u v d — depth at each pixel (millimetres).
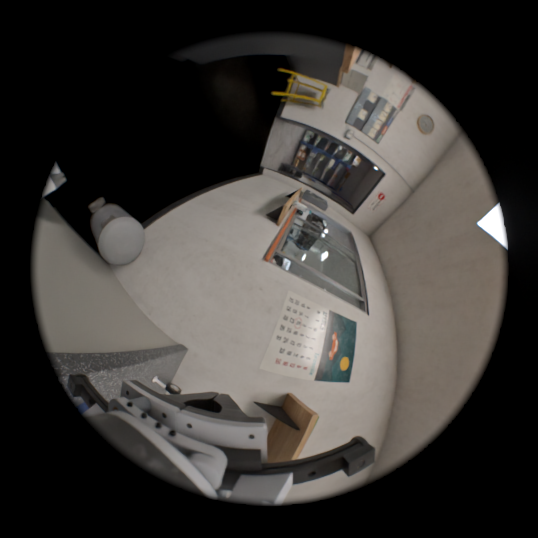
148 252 455
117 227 209
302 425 149
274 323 494
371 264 1174
